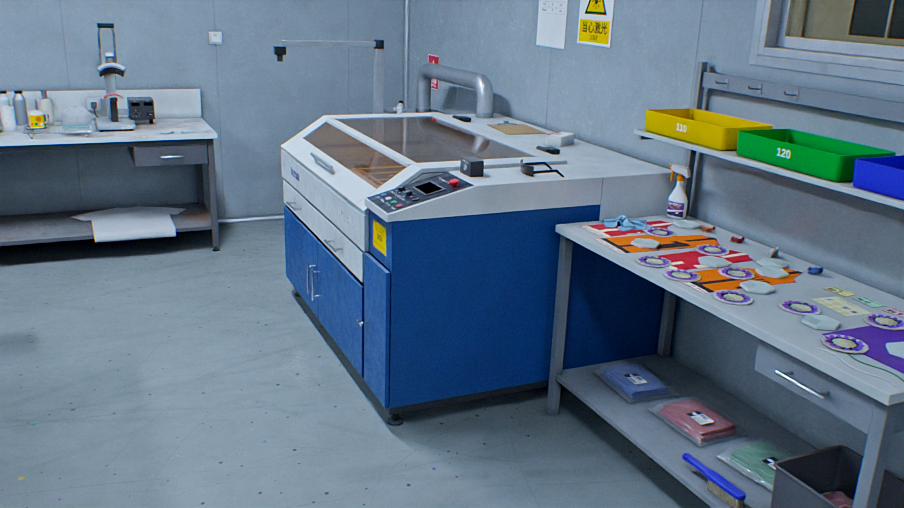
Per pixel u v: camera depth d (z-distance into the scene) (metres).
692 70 3.525
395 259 3.198
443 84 5.897
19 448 3.207
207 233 5.989
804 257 3.070
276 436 3.361
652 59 3.760
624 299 3.732
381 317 3.308
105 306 4.606
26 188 5.641
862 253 2.838
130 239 5.336
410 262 3.228
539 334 3.593
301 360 4.043
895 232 2.715
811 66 2.953
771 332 2.372
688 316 3.703
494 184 3.280
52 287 4.853
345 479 3.088
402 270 3.224
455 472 3.160
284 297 4.837
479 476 3.140
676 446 3.034
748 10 3.205
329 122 4.543
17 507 2.855
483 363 3.516
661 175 3.608
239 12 5.867
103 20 5.530
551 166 3.650
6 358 3.945
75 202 5.796
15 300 4.641
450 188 3.273
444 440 3.380
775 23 3.135
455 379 3.481
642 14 3.794
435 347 3.393
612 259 3.038
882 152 2.643
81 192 5.792
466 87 5.558
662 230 3.337
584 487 3.096
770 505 2.674
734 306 2.561
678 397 3.404
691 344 3.702
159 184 5.992
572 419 3.585
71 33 5.476
